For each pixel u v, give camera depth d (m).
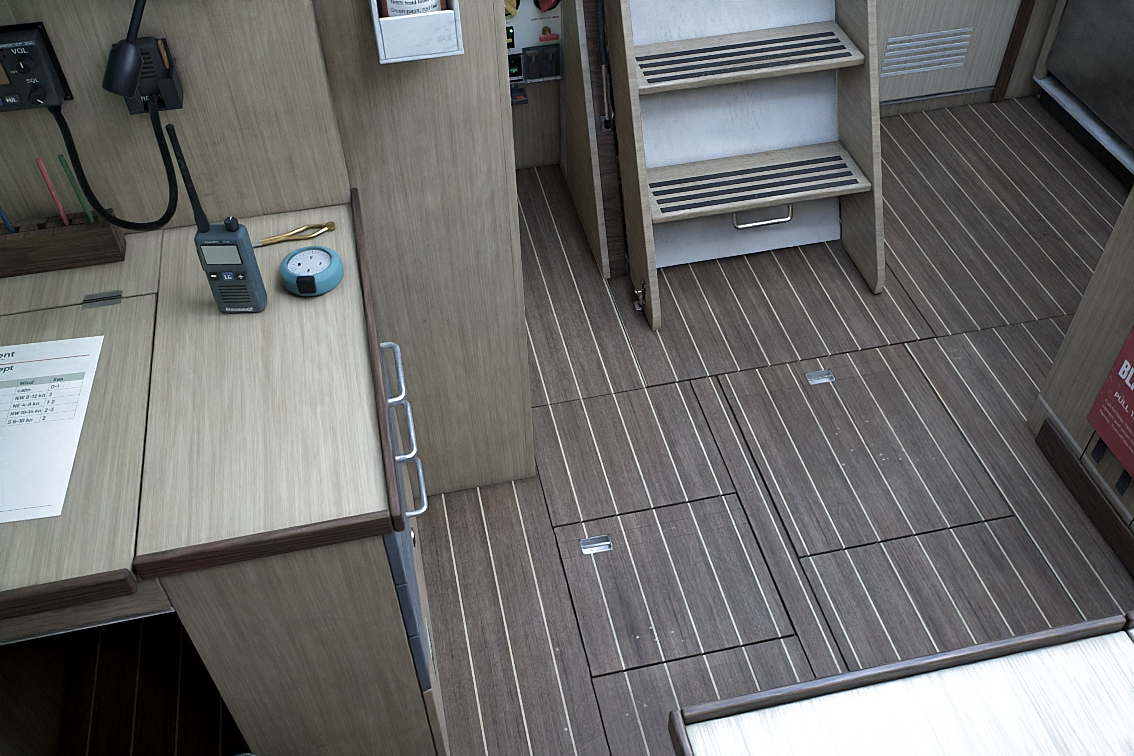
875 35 2.406
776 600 1.995
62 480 1.200
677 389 2.389
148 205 1.494
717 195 2.484
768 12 2.520
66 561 1.123
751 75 2.396
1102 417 1.967
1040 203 2.851
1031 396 2.352
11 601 1.084
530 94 2.853
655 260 2.453
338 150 1.497
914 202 2.866
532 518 2.141
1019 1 2.985
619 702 1.855
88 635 1.972
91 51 1.324
